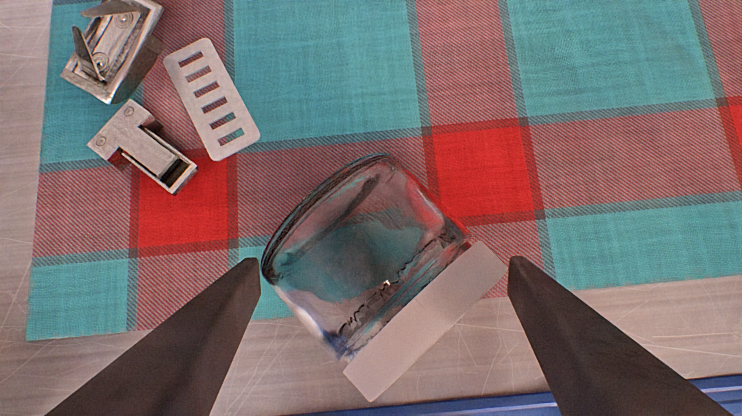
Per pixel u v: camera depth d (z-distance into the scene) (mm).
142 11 207
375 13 220
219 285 137
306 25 220
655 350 183
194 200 202
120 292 194
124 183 205
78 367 189
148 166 192
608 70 209
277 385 185
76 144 210
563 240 192
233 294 133
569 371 106
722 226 191
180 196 202
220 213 200
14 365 190
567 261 190
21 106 217
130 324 191
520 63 211
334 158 204
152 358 102
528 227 194
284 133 208
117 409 86
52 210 203
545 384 181
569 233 193
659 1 216
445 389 182
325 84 212
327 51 216
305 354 187
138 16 206
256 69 215
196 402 105
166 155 192
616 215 194
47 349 191
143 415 86
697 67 208
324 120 208
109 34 208
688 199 194
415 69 213
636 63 209
